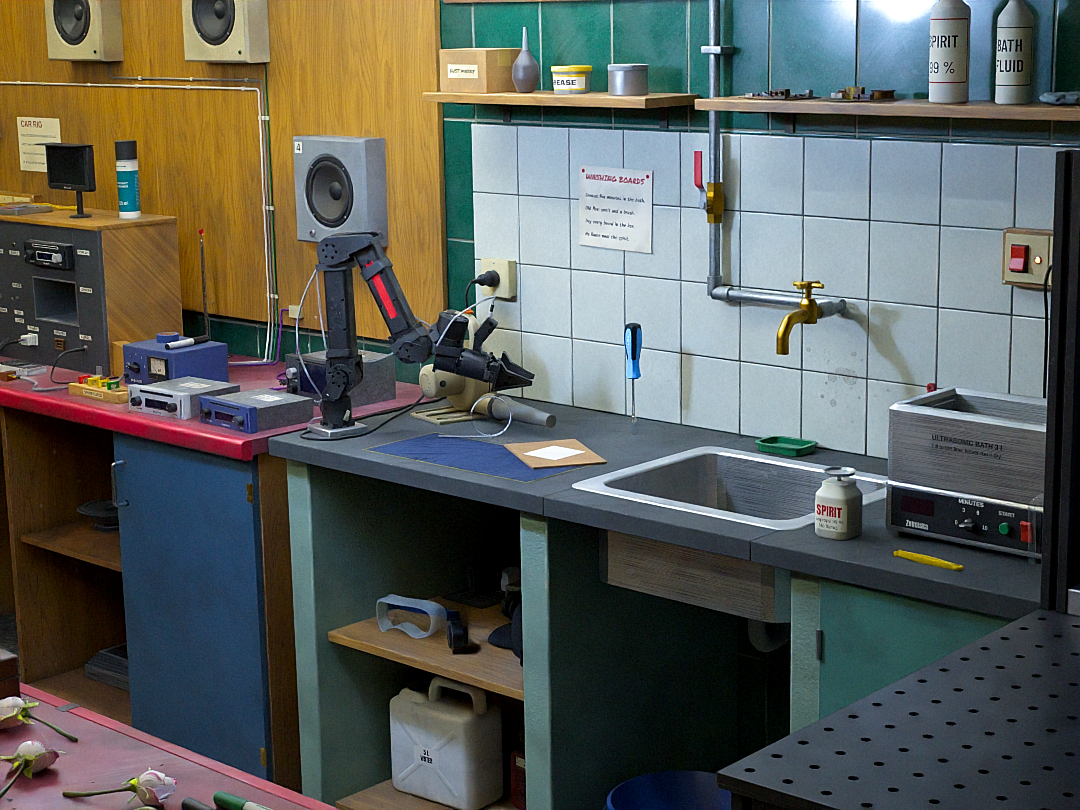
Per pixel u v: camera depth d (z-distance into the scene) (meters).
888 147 3.580
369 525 4.125
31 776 2.261
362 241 3.891
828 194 3.687
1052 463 2.643
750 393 3.893
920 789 2.090
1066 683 2.401
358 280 4.618
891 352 3.649
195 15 4.758
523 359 4.310
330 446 3.897
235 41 4.673
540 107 4.157
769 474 3.696
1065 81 3.323
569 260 4.167
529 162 4.200
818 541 3.150
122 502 4.362
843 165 3.653
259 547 4.089
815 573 3.084
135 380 4.617
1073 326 2.588
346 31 4.503
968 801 2.057
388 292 3.918
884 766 2.154
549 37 4.107
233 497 4.101
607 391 4.155
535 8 4.120
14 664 2.470
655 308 4.025
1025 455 2.973
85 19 5.073
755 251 3.826
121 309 4.738
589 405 4.197
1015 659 2.491
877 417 3.694
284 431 4.090
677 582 3.430
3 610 5.666
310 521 4.002
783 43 3.705
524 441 3.907
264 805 2.178
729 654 4.005
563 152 4.128
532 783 3.672
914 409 3.101
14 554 4.783
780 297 3.760
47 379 4.718
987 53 3.415
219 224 4.946
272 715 4.171
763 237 3.807
